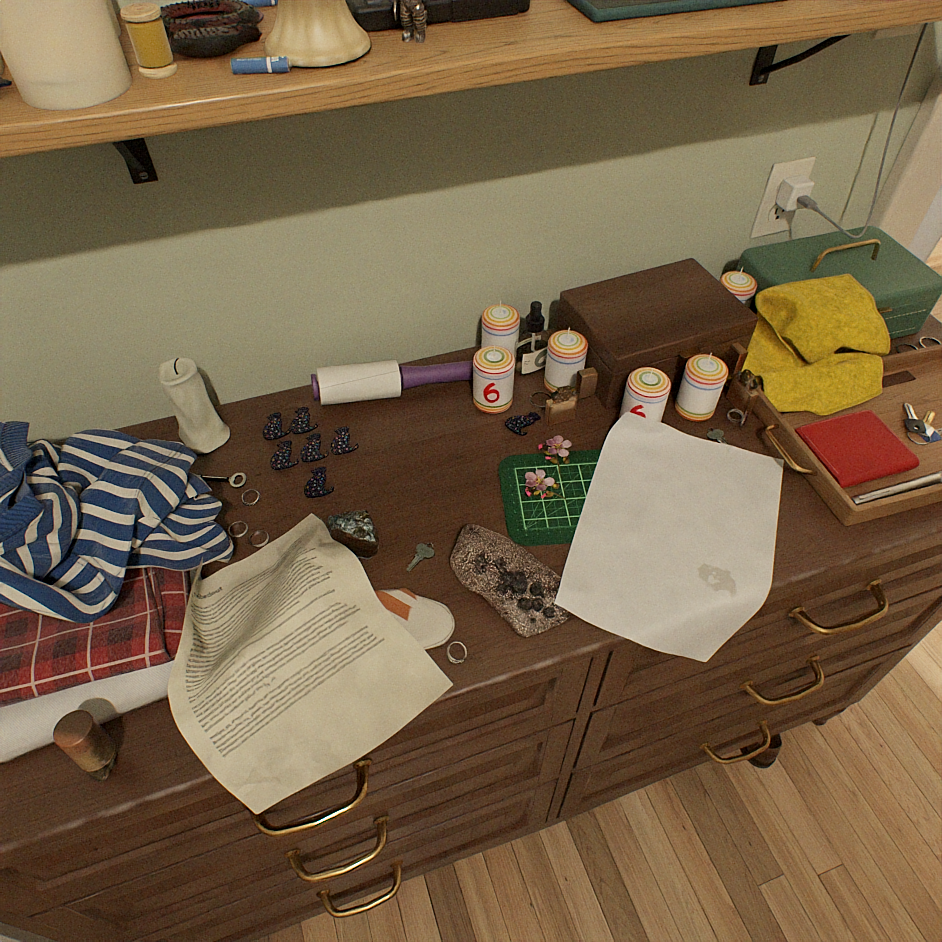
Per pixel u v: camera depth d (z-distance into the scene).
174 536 0.683
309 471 0.851
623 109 0.850
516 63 0.557
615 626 0.714
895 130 1.017
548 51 0.560
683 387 0.883
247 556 0.771
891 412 0.906
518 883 1.318
